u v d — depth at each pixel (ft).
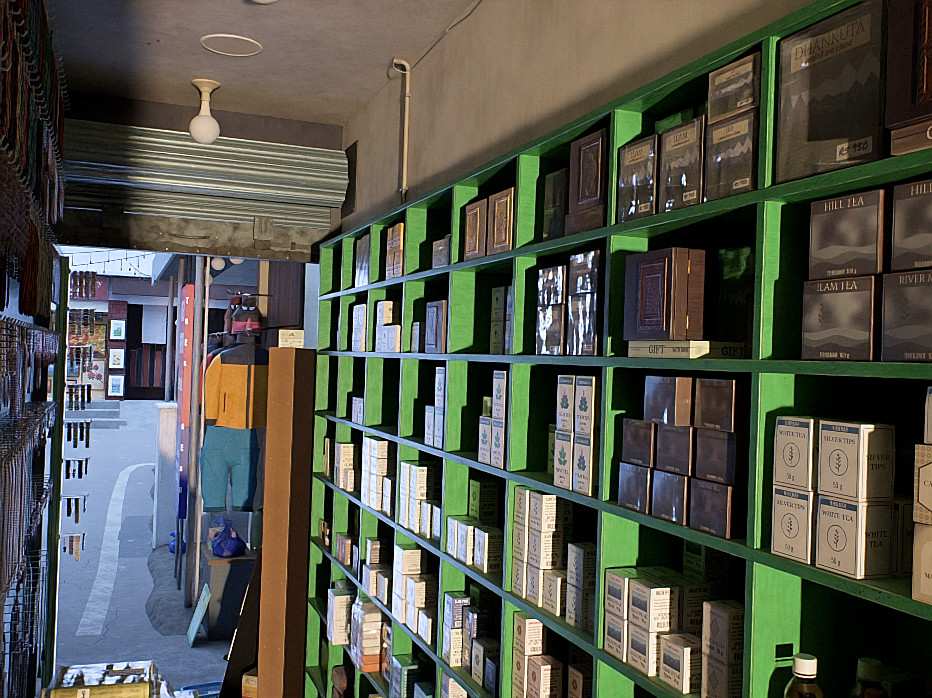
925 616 3.477
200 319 20.603
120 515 29.903
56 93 10.895
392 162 13.188
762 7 5.672
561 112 8.197
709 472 4.828
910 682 4.431
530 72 8.847
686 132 5.075
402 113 12.804
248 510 20.235
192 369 20.606
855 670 4.649
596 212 6.012
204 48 12.299
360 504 11.219
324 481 13.114
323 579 13.970
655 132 5.837
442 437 8.647
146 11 11.026
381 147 13.767
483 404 8.292
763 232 4.427
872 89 3.848
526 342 7.175
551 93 8.400
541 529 6.694
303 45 12.041
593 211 6.051
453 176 10.774
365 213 14.519
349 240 12.604
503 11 9.528
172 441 26.313
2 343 6.162
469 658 8.043
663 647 5.208
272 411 13.826
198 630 19.593
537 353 6.756
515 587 7.042
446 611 8.370
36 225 8.869
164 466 26.235
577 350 6.177
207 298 20.698
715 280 6.078
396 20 11.033
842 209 4.017
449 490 8.498
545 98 8.515
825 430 4.022
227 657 14.034
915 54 3.509
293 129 15.875
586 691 6.559
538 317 6.759
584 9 7.856
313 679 13.342
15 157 6.793
